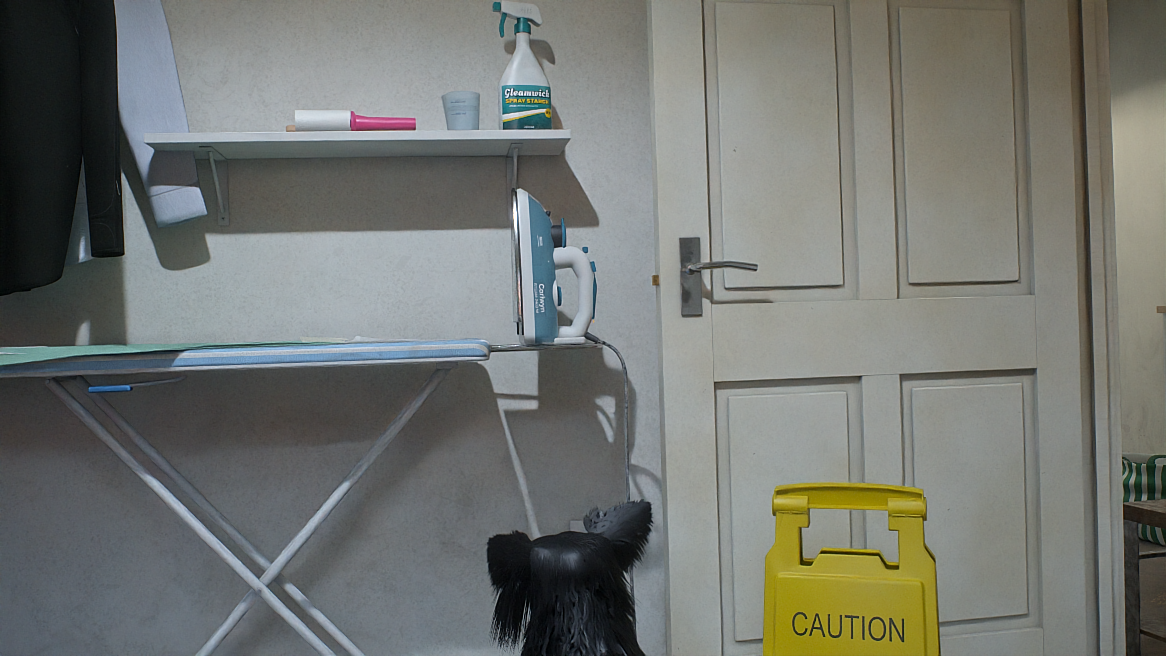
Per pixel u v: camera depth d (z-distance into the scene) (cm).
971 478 208.9
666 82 197.6
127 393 202.7
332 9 208.0
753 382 201.9
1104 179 220.1
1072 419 212.2
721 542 200.8
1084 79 218.3
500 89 201.3
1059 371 211.7
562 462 214.4
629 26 216.3
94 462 201.8
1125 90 435.4
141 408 203.1
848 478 204.4
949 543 208.1
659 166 197.3
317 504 207.7
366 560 209.0
